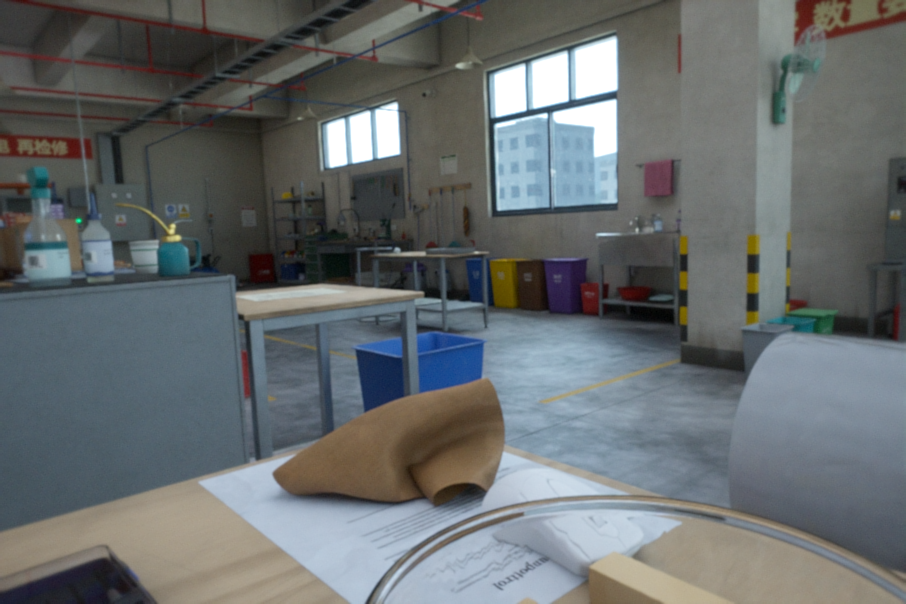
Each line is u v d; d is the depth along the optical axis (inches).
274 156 505.21
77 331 52.74
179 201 481.71
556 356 188.69
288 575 14.07
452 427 18.58
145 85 413.78
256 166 518.71
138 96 411.52
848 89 200.04
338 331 253.70
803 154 211.96
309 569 14.27
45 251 52.25
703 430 117.77
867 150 197.94
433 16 339.07
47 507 52.16
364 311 71.58
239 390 62.00
